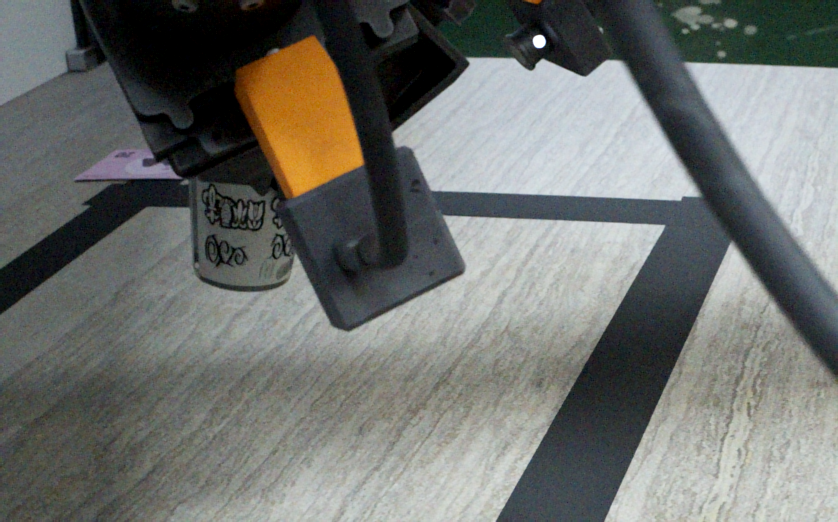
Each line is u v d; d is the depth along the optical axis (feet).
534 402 2.000
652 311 2.259
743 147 2.976
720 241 2.513
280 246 1.664
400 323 2.237
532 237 2.546
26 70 3.562
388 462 1.861
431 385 2.050
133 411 1.996
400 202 0.973
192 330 2.232
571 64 1.790
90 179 2.916
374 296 1.166
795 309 0.601
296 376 2.083
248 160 1.314
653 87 0.600
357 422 1.957
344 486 1.810
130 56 1.181
